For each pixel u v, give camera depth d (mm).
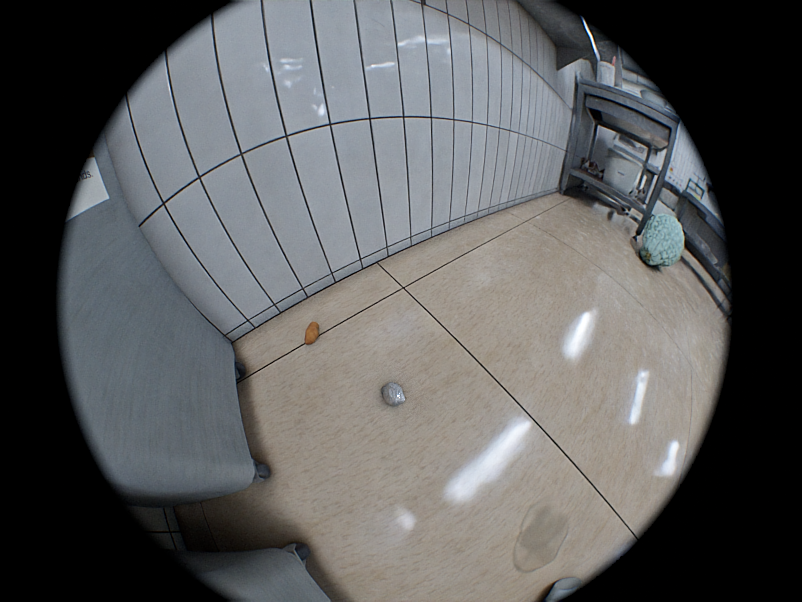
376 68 178
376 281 441
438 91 254
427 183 416
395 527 141
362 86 197
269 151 203
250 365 317
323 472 196
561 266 428
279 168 231
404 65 188
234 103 117
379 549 117
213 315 293
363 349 330
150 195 105
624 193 551
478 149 417
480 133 381
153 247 147
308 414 257
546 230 566
